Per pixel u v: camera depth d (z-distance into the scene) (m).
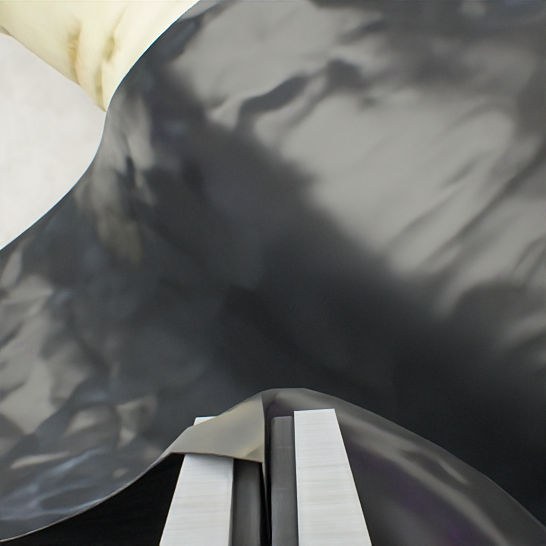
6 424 0.317
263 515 0.125
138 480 0.145
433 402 0.248
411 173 0.238
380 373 0.253
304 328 0.261
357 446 0.138
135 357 0.309
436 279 0.238
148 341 0.306
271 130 0.243
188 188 0.258
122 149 0.273
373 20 0.241
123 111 0.261
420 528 0.139
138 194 0.282
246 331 0.283
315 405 0.139
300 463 0.121
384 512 0.138
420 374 0.246
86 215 0.308
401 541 0.139
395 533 0.138
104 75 0.265
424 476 0.141
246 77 0.244
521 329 0.236
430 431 0.255
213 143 0.249
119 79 0.262
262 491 0.127
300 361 0.273
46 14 0.267
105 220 0.303
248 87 0.244
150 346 0.306
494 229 0.236
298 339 0.266
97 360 0.313
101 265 0.309
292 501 0.118
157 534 0.181
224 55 0.245
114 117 0.266
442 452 0.147
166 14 0.254
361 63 0.240
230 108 0.245
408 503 0.139
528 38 0.238
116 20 0.258
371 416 0.143
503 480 0.250
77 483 0.308
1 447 0.315
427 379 0.245
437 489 0.141
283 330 0.269
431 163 0.237
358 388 0.262
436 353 0.241
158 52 0.249
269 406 0.135
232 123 0.246
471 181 0.236
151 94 0.252
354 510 0.113
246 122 0.245
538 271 0.235
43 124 0.327
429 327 0.240
